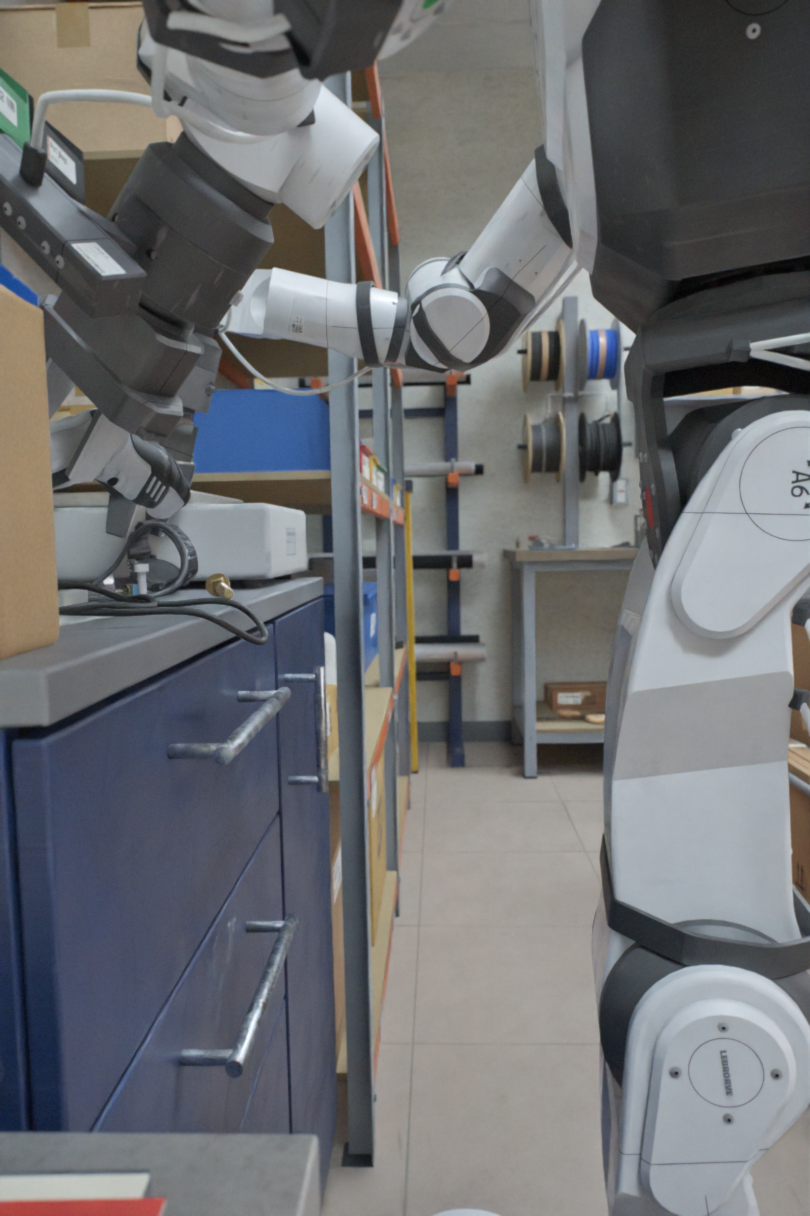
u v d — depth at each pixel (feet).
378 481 6.204
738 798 1.778
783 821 1.766
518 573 12.577
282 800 2.860
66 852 1.230
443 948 6.498
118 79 4.056
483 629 12.941
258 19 0.959
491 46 11.690
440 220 12.488
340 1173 4.207
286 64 1.080
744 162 1.524
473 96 12.334
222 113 1.365
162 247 1.618
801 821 4.880
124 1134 0.954
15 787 1.180
